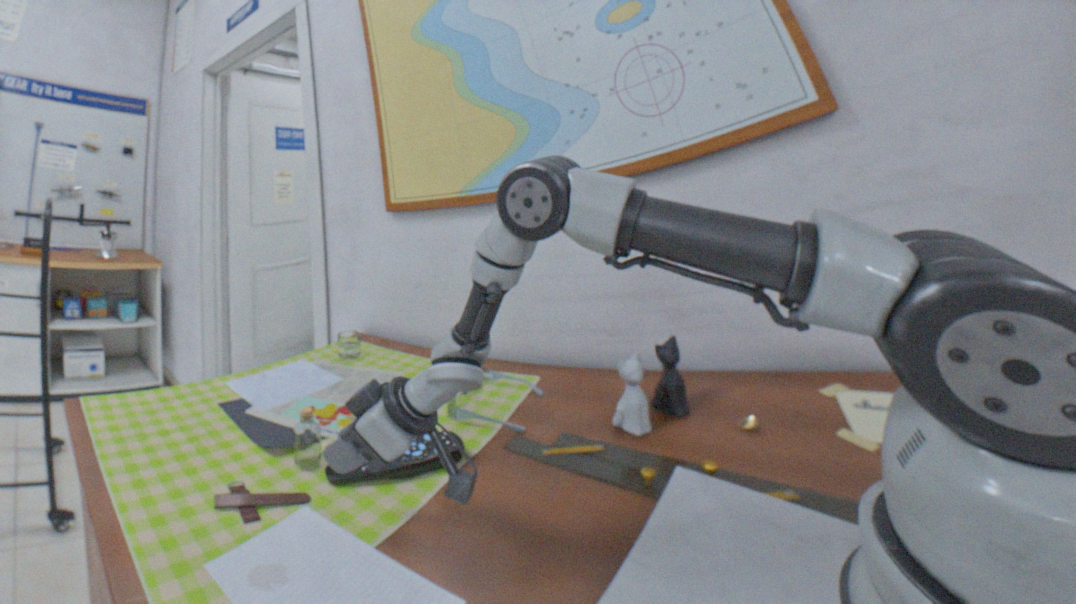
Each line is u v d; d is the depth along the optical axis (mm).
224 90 2204
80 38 2686
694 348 222
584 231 171
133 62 2855
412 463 244
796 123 208
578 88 554
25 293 1387
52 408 1108
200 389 512
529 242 219
